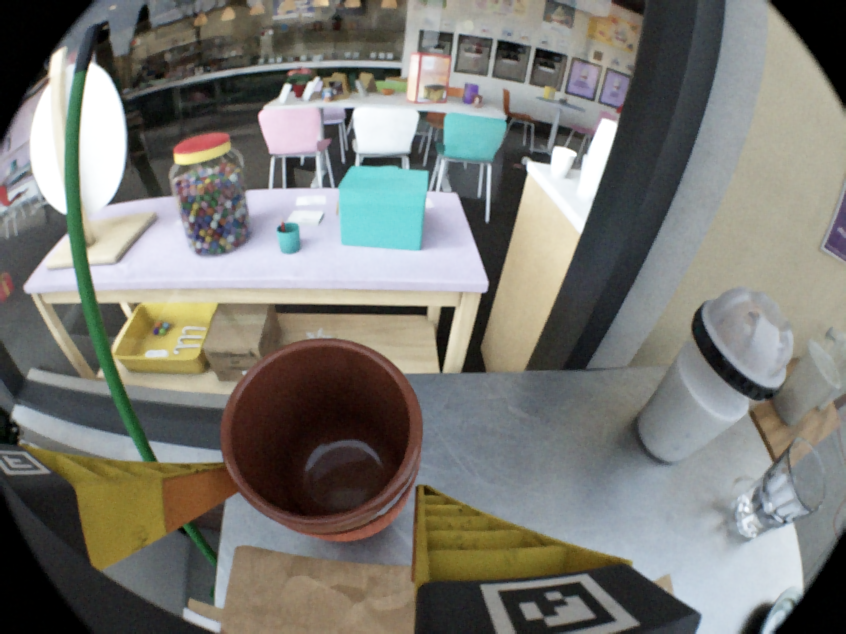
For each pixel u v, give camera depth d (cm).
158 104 494.2
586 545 22.1
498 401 31.5
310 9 547.7
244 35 611.7
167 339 122.8
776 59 16.7
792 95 19.2
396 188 77.4
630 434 29.7
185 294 77.8
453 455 27.2
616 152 42.5
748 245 34.5
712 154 30.2
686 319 43.1
